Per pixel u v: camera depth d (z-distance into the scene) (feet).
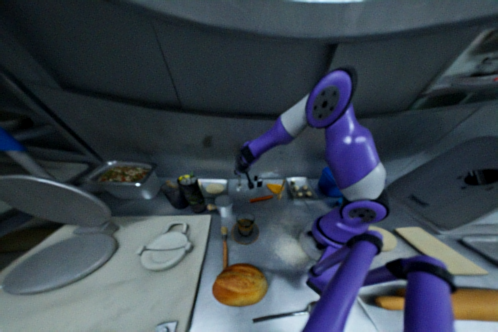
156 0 0.795
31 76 1.627
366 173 0.801
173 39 1.420
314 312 0.301
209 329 1.011
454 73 9.062
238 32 0.914
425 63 1.752
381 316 1.150
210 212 1.770
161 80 1.593
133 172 1.757
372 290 1.266
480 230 1.776
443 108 2.014
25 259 1.203
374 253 0.457
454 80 8.757
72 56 1.516
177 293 1.089
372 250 0.458
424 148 2.318
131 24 1.379
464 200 1.631
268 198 1.982
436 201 1.789
